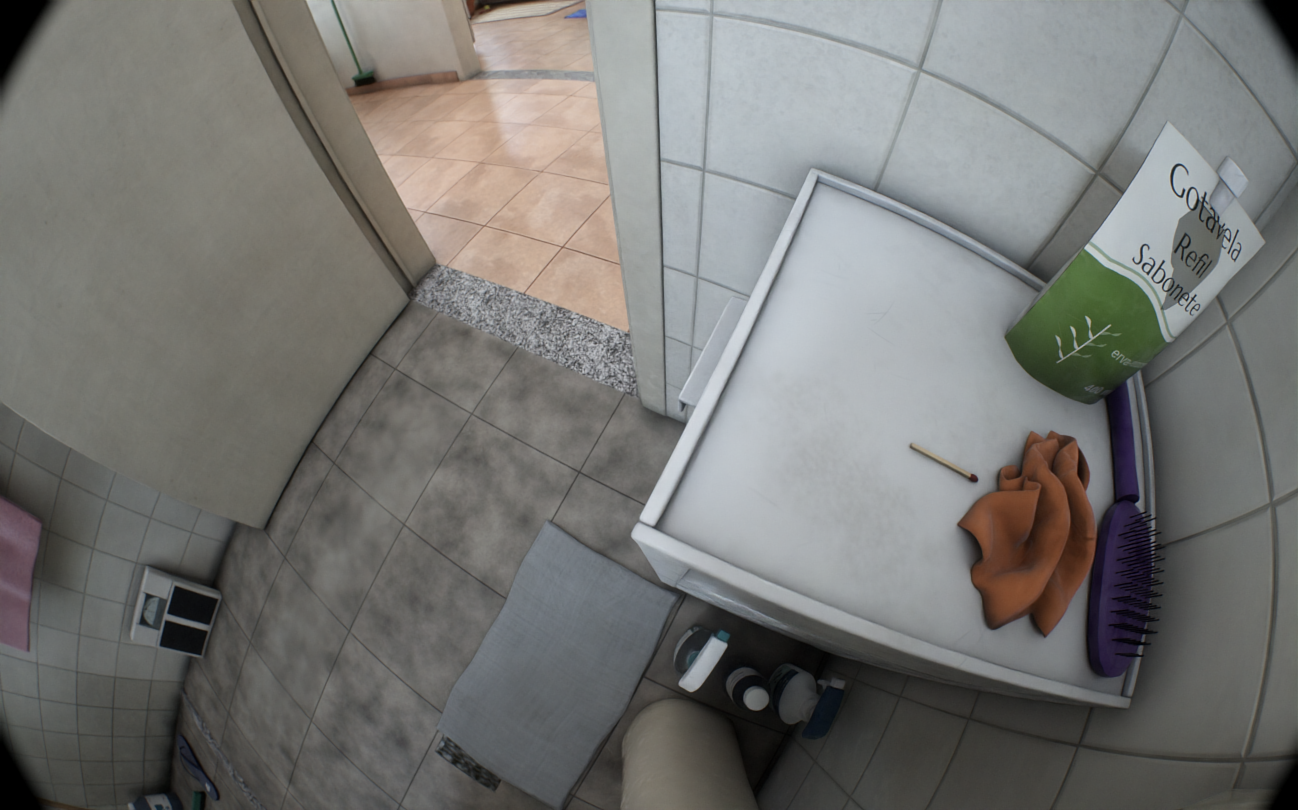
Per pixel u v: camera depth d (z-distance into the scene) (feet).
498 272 3.622
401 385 3.124
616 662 2.238
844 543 0.568
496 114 5.211
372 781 1.767
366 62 6.158
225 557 2.437
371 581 2.446
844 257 0.808
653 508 0.578
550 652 2.270
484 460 2.830
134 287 1.033
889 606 0.522
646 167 1.198
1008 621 0.480
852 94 0.722
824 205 0.885
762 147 0.974
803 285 0.774
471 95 5.751
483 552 2.554
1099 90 0.334
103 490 1.141
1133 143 0.353
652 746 1.550
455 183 4.377
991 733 0.718
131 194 0.782
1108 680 0.380
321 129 1.930
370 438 2.927
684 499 0.608
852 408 0.660
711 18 0.696
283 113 1.515
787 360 0.702
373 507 2.684
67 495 0.778
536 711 2.102
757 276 1.422
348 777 1.748
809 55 0.687
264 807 1.392
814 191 0.909
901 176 0.837
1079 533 0.463
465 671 2.193
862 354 0.704
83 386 0.791
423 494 2.728
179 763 1.262
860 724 1.432
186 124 0.920
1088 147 0.452
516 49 6.931
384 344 3.320
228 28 0.773
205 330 1.661
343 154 2.223
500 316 3.368
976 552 0.541
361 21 5.006
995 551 0.534
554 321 3.320
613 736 2.044
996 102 0.534
